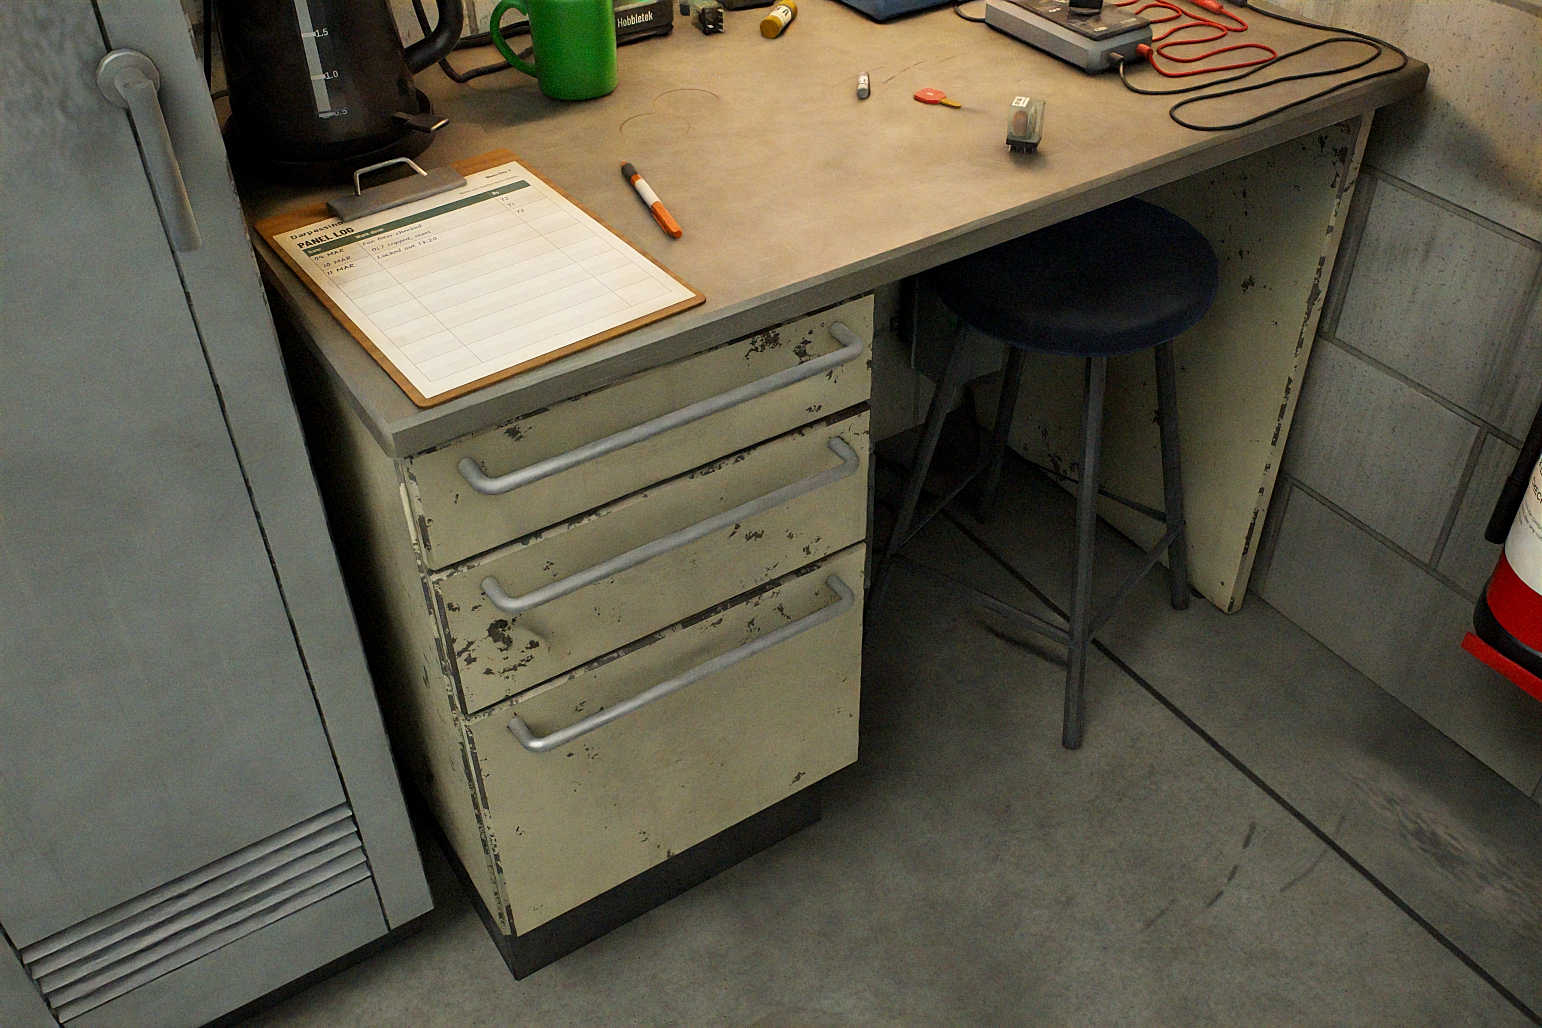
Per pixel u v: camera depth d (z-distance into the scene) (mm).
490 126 1283
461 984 1458
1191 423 1765
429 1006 1440
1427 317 1496
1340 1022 1409
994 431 1847
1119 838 1584
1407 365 1539
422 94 1286
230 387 983
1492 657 1357
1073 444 1984
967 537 1983
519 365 978
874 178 1191
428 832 1608
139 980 1243
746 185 1185
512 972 1454
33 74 812
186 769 1142
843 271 1080
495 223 1134
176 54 848
